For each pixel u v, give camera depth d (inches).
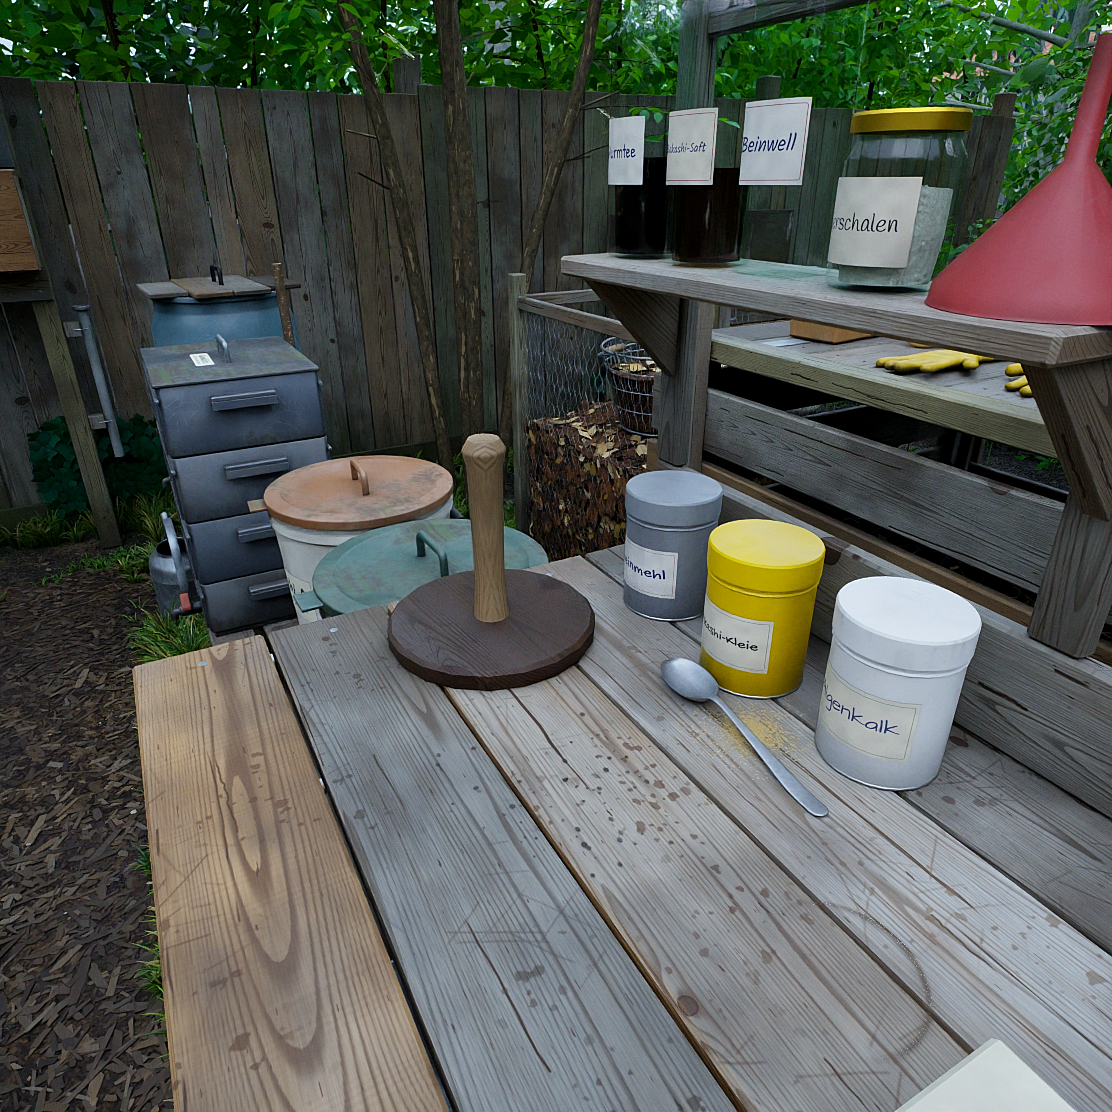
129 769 71.79
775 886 18.93
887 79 187.28
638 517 28.97
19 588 104.03
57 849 63.17
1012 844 20.06
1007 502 38.59
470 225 113.85
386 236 124.95
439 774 22.57
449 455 128.14
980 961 17.08
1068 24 402.24
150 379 57.69
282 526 47.37
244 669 27.50
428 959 17.22
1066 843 20.08
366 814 21.17
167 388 56.49
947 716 21.04
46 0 125.98
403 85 119.91
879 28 193.01
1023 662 21.88
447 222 128.70
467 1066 15.14
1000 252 15.91
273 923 18.08
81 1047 48.78
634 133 25.91
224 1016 16.08
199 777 22.54
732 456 56.13
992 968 16.93
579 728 24.42
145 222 108.81
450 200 103.75
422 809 21.33
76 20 129.33
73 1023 50.27
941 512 42.00
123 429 116.11
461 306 111.09
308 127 114.00
